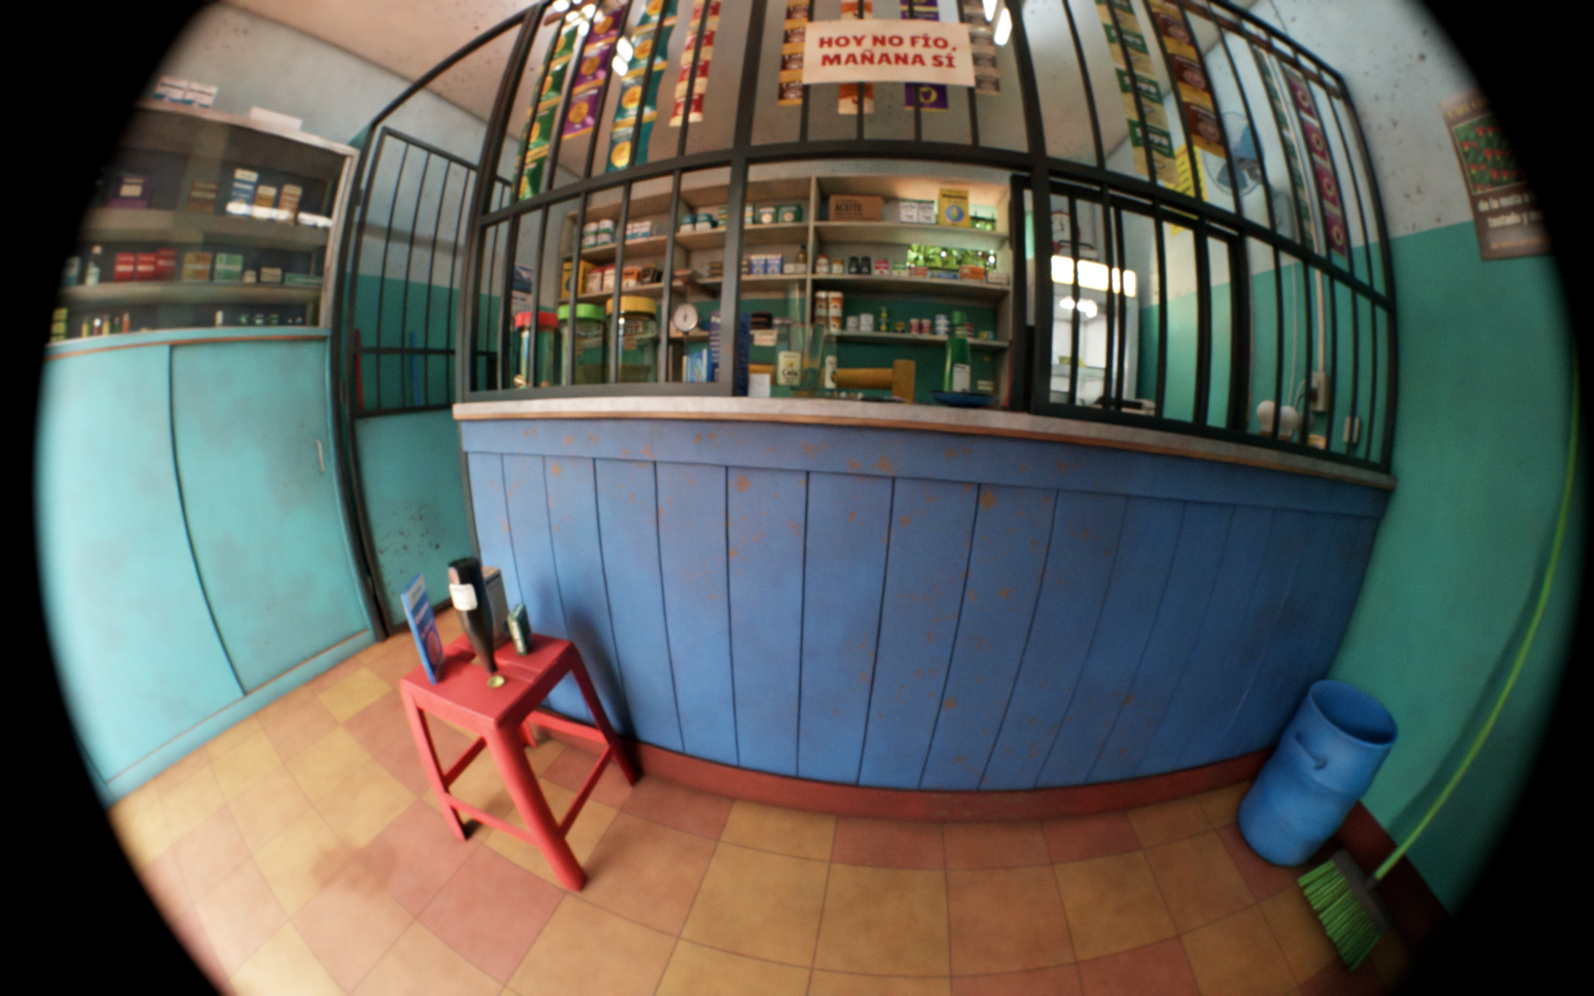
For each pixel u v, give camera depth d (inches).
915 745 29.35
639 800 31.34
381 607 43.27
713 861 26.13
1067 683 26.33
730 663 30.25
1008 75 50.38
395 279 48.88
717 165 23.51
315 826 13.38
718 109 69.02
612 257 98.44
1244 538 21.80
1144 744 26.33
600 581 30.77
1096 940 15.68
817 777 31.62
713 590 29.11
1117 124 54.11
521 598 33.09
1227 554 22.31
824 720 30.08
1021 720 27.51
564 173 85.28
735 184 23.18
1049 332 22.16
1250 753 24.40
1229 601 22.85
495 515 31.68
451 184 53.91
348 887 10.69
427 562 53.15
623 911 19.97
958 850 27.21
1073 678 26.18
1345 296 19.84
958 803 29.59
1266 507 20.97
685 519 28.33
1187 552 22.97
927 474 24.65
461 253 62.51
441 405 54.31
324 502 35.39
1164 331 20.78
